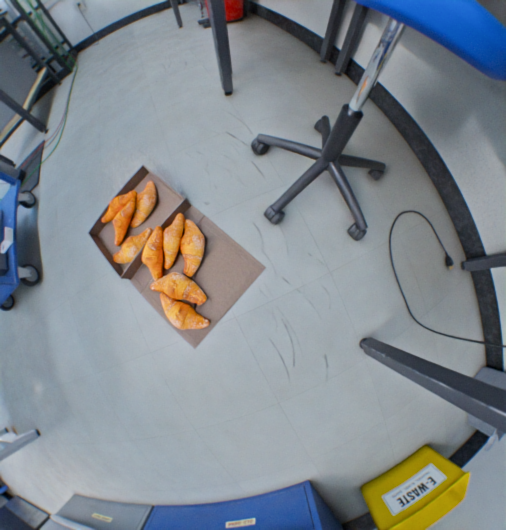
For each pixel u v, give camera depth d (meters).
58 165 0.596
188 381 0.515
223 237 0.552
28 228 0.566
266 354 0.524
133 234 0.551
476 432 0.452
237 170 0.576
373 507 0.333
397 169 0.583
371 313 0.534
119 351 0.521
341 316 0.534
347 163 0.478
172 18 0.755
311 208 0.564
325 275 0.545
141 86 0.635
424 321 0.529
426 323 0.529
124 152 0.590
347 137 0.356
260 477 0.476
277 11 0.596
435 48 0.230
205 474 0.475
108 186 0.576
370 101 0.620
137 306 0.536
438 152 0.487
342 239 0.555
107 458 0.468
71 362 0.512
